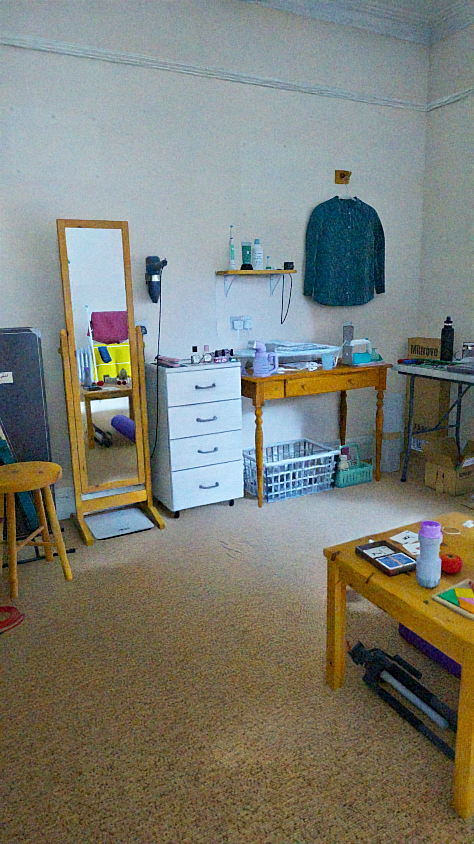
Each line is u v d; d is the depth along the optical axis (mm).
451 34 3484
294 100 3273
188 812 1321
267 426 3600
